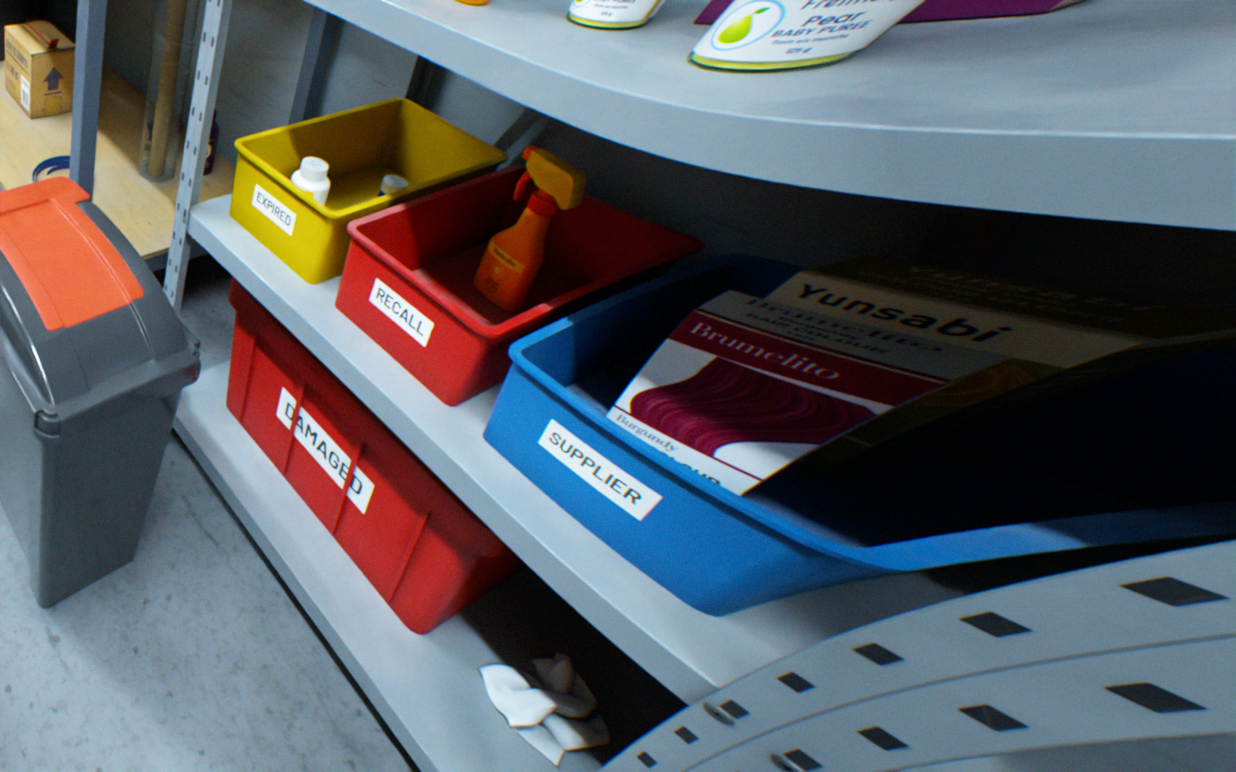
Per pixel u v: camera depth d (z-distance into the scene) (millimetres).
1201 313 710
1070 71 518
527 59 616
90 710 1034
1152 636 500
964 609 525
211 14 990
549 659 973
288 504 1186
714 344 701
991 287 732
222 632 1126
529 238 910
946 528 754
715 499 623
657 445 756
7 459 1154
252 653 1102
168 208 1648
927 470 801
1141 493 796
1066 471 806
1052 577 506
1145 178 463
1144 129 463
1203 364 769
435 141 1167
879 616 685
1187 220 461
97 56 1193
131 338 919
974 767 617
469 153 1116
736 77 565
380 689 963
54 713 1030
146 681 1067
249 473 1231
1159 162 461
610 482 679
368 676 978
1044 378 707
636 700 980
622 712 966
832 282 741
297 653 1103
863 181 496
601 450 679
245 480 1220
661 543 662
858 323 739
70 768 977
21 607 1148
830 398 672
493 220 1071
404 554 986
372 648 1006
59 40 1970
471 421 815
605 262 969
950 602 527
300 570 1096
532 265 916
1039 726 530
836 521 745
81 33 1177
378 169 1257
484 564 929
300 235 997
